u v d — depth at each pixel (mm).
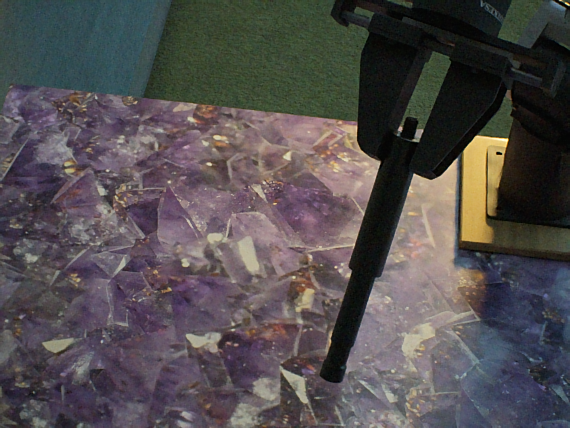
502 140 1385
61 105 1395
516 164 1289
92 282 1247
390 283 1268
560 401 1191
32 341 1199
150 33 2708
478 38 948
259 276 1264
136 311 1228
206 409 1164
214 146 1369
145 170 1342
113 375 1181
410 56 960
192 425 1153
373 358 1210
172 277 1256
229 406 1168
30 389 1166
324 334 1224
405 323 1238
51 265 1257
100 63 2225
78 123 1379
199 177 1341
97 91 2220
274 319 1232
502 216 1311
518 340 1233
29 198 1309
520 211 1312
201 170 1347
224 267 1268
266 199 1327
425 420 1170
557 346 1231
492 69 937
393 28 959
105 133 1372
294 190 1337
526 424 1173
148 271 1259
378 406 1177
